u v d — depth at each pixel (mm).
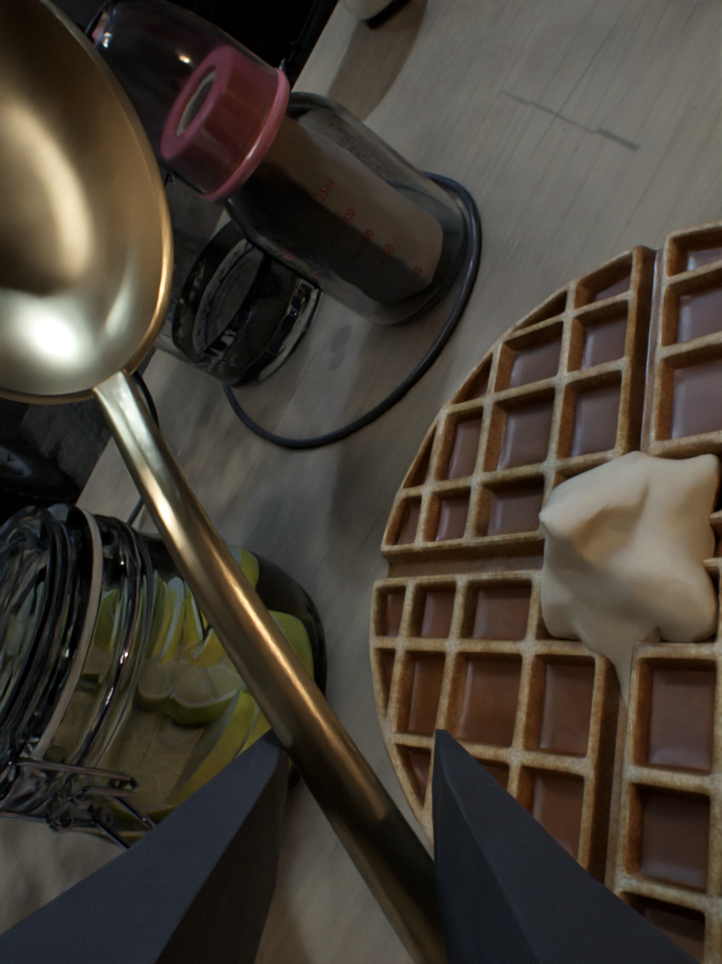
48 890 369
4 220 142
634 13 285
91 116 135
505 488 230
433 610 236
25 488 2555
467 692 215
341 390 338
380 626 245
